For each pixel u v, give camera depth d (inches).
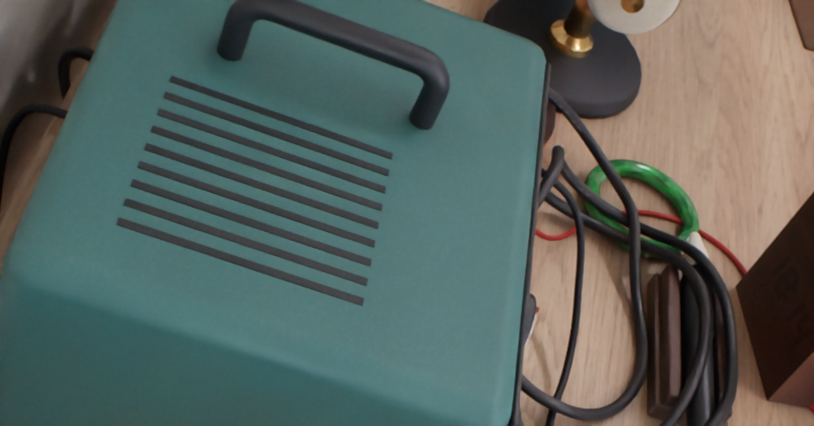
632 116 34.42
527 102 25.04
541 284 29.81
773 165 35.19
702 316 28.88
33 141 33.59
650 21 29.57
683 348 29.41
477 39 25.62
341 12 24.75
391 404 20.44
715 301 30.09
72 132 20.99
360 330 20.50
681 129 34.78
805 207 29.54
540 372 28.28
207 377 20.50
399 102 23.84
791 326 29.46
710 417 27.42
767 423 29.62
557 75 33.49
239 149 21.88
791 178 35.12
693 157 34.26
